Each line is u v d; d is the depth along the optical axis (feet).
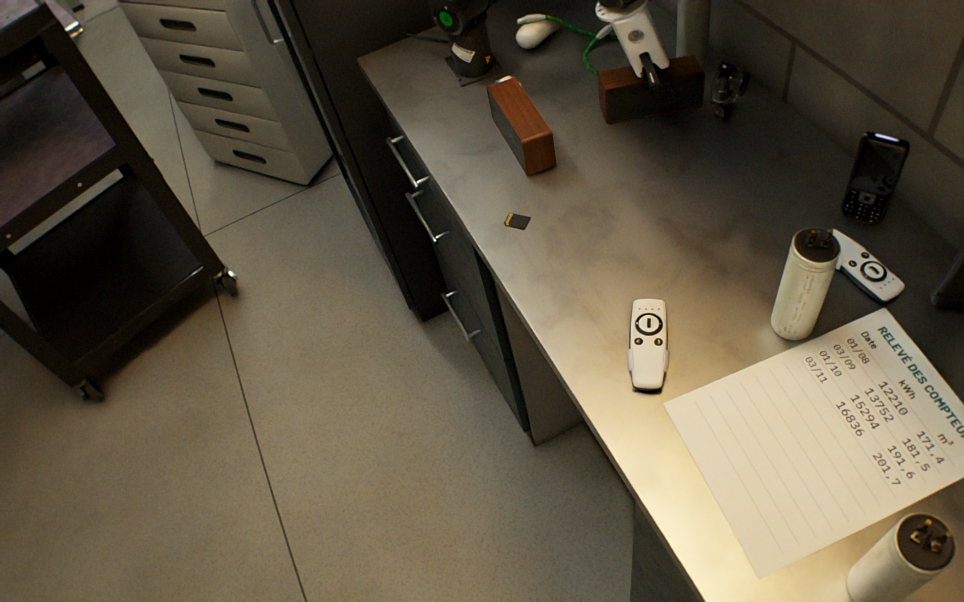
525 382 4.845
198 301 7.227
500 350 4.526
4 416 6.754
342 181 7.947
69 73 4.751
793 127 3.205
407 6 4.248
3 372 7.121
